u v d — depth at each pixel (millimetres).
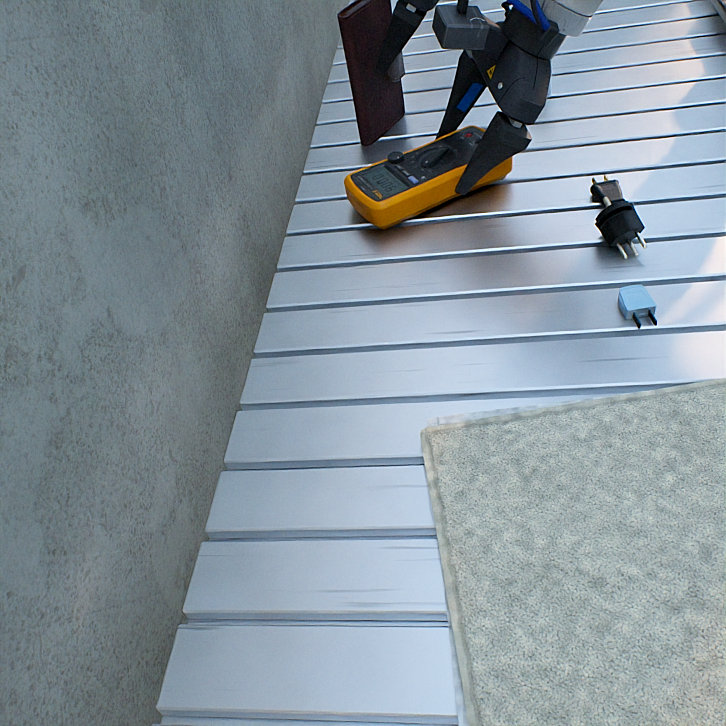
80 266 593
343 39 813
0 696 479
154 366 711
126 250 668
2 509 489
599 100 886
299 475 553
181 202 789
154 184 729
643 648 414
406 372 612
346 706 426
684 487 483
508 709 403
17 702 495
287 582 490
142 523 674
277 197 1137
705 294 619
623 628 424
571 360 591
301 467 571
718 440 505
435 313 659
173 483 740
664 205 717
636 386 565
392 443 560
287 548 509
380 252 738
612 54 968
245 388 630
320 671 443
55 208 563
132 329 672
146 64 724
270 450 575
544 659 419
